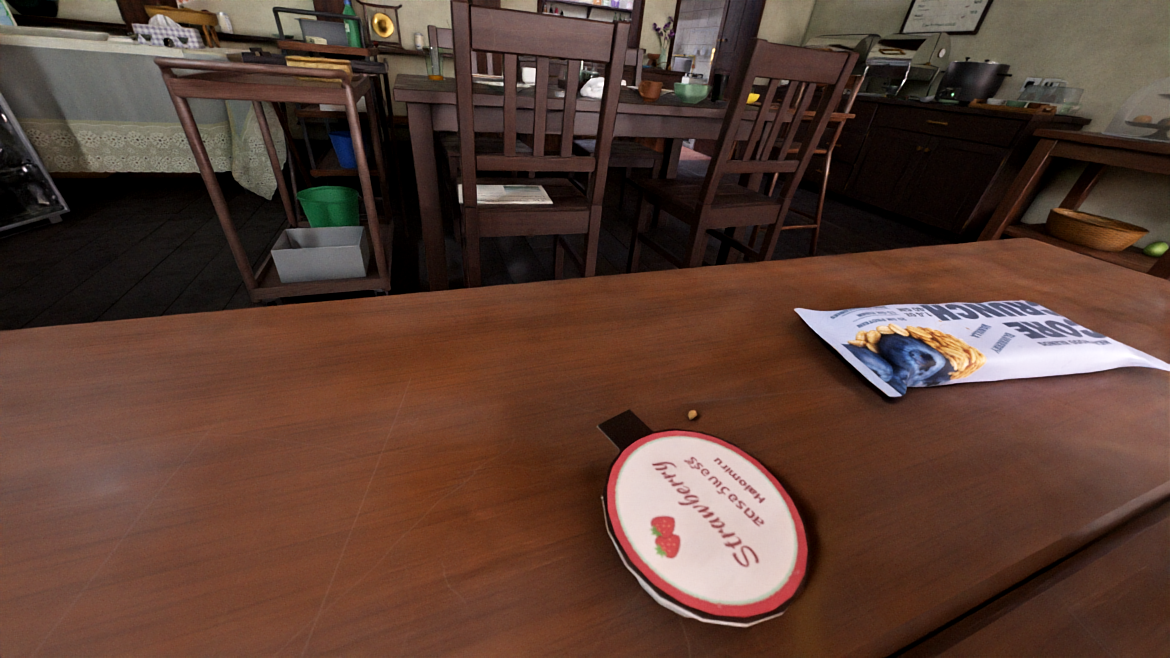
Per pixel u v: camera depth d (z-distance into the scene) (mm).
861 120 3214
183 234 1936
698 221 1410
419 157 1300
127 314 1374
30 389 131
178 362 147
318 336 167
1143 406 171
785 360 178
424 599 90
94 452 114
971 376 169
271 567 93
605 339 181
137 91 2045
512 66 982
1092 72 2499
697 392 156
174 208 2199
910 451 139
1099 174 2454
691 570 80
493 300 202
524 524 106
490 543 102
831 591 98
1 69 1863
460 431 131
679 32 6180
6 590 85
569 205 1313
